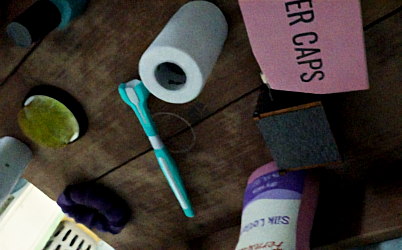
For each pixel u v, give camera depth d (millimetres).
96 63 361
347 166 356
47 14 280
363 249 329
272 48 182
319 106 279
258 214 334
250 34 181
